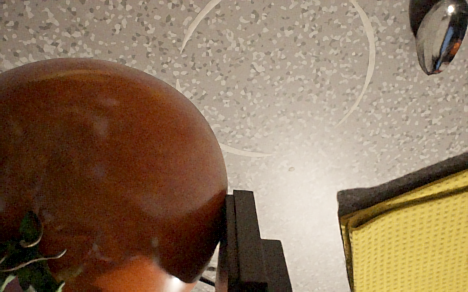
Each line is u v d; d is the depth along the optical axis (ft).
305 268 1.168
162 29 0.745
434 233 1.114
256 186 0.978
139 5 0.717
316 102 0.880
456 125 0.977
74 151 0.306
